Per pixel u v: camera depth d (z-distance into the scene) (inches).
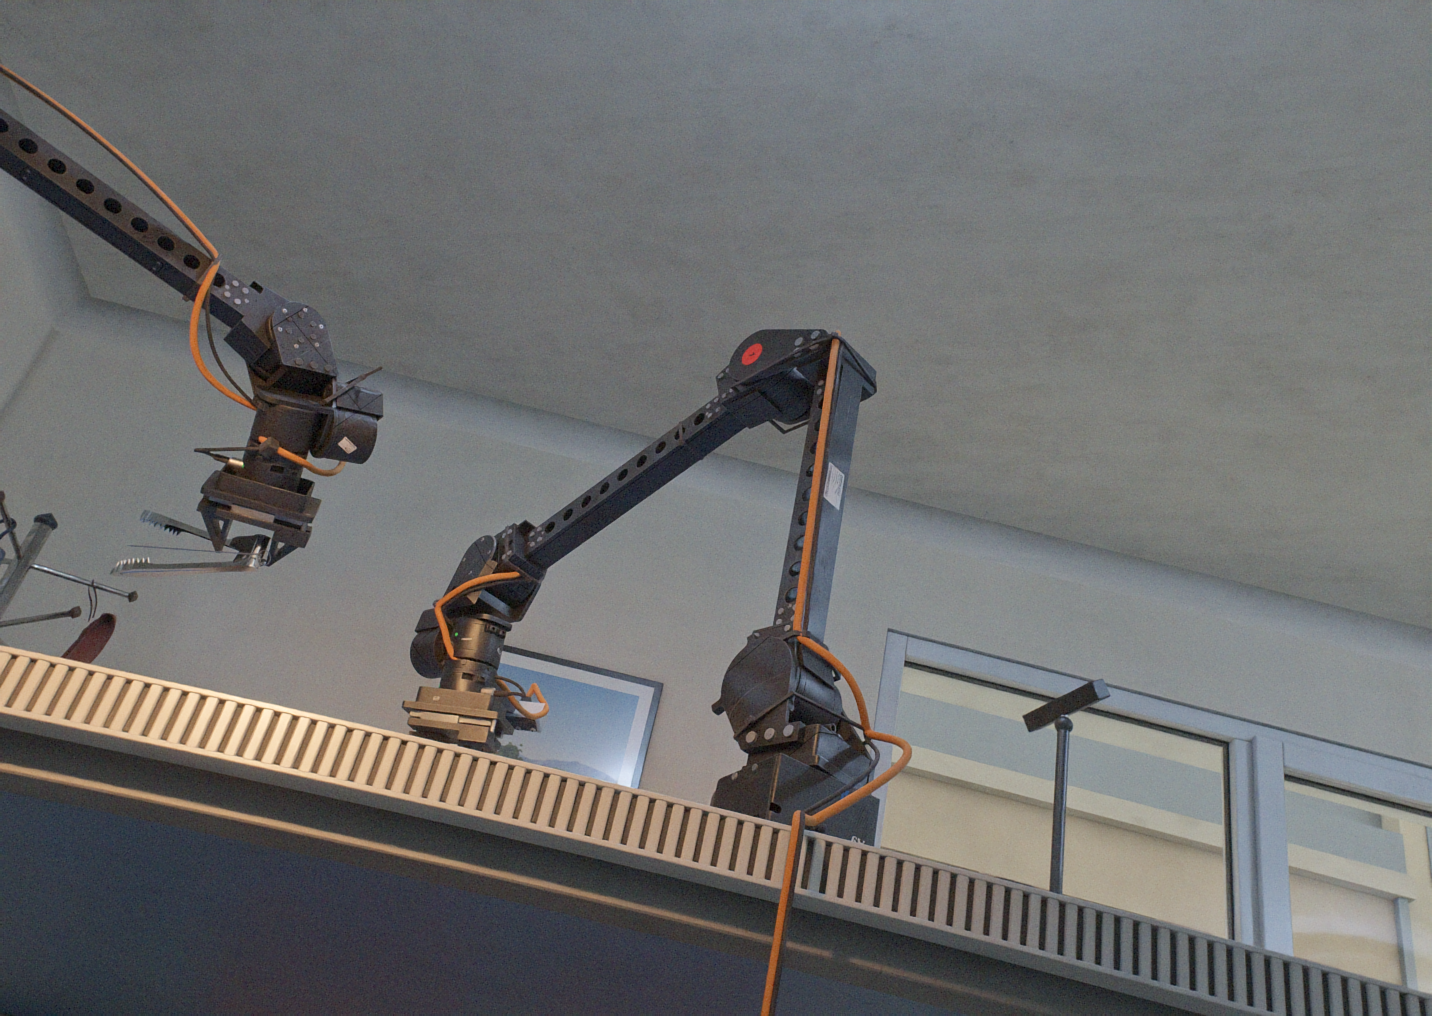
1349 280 102.23
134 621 120.69
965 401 121.26
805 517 50.57
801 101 98.22
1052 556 136.47
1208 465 122.05
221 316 55.70
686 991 50.94
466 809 37.45
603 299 119.66
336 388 56.11
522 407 135.13
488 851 38.55
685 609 128.47
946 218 104.42
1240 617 136.48
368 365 134.57
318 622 122.83
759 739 43.38
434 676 61.79
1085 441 122.57
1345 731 131.49
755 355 55.53
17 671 38.08
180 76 108.68
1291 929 120.08
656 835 37.76
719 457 135.40
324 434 55.51
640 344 123.65
